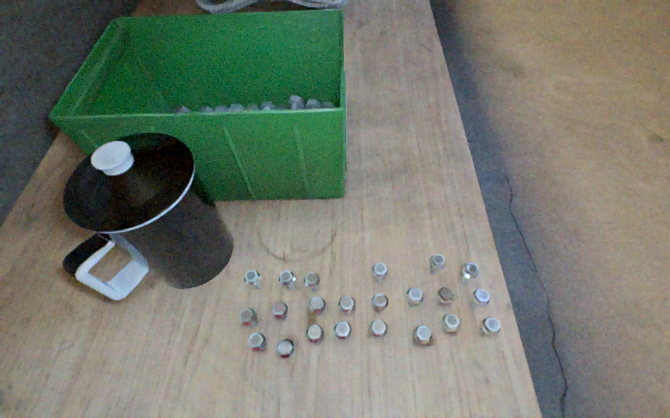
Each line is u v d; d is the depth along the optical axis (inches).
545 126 30.06
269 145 11.93
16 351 11.82
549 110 31.12
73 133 11.39
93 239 9.79
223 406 10.71
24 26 19.29
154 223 9.32
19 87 18.94
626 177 26.83
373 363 11.23
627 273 22.64
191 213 10.25
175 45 14.98
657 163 27.48
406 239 13.64
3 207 17.95
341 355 11.40
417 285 12.61
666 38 36.46
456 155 15.91
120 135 11.48
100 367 11.45
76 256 9.51
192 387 11.03
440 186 14.98
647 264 22.93
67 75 22.17
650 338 20.44
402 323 11.89
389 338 11.64
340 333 10.77
